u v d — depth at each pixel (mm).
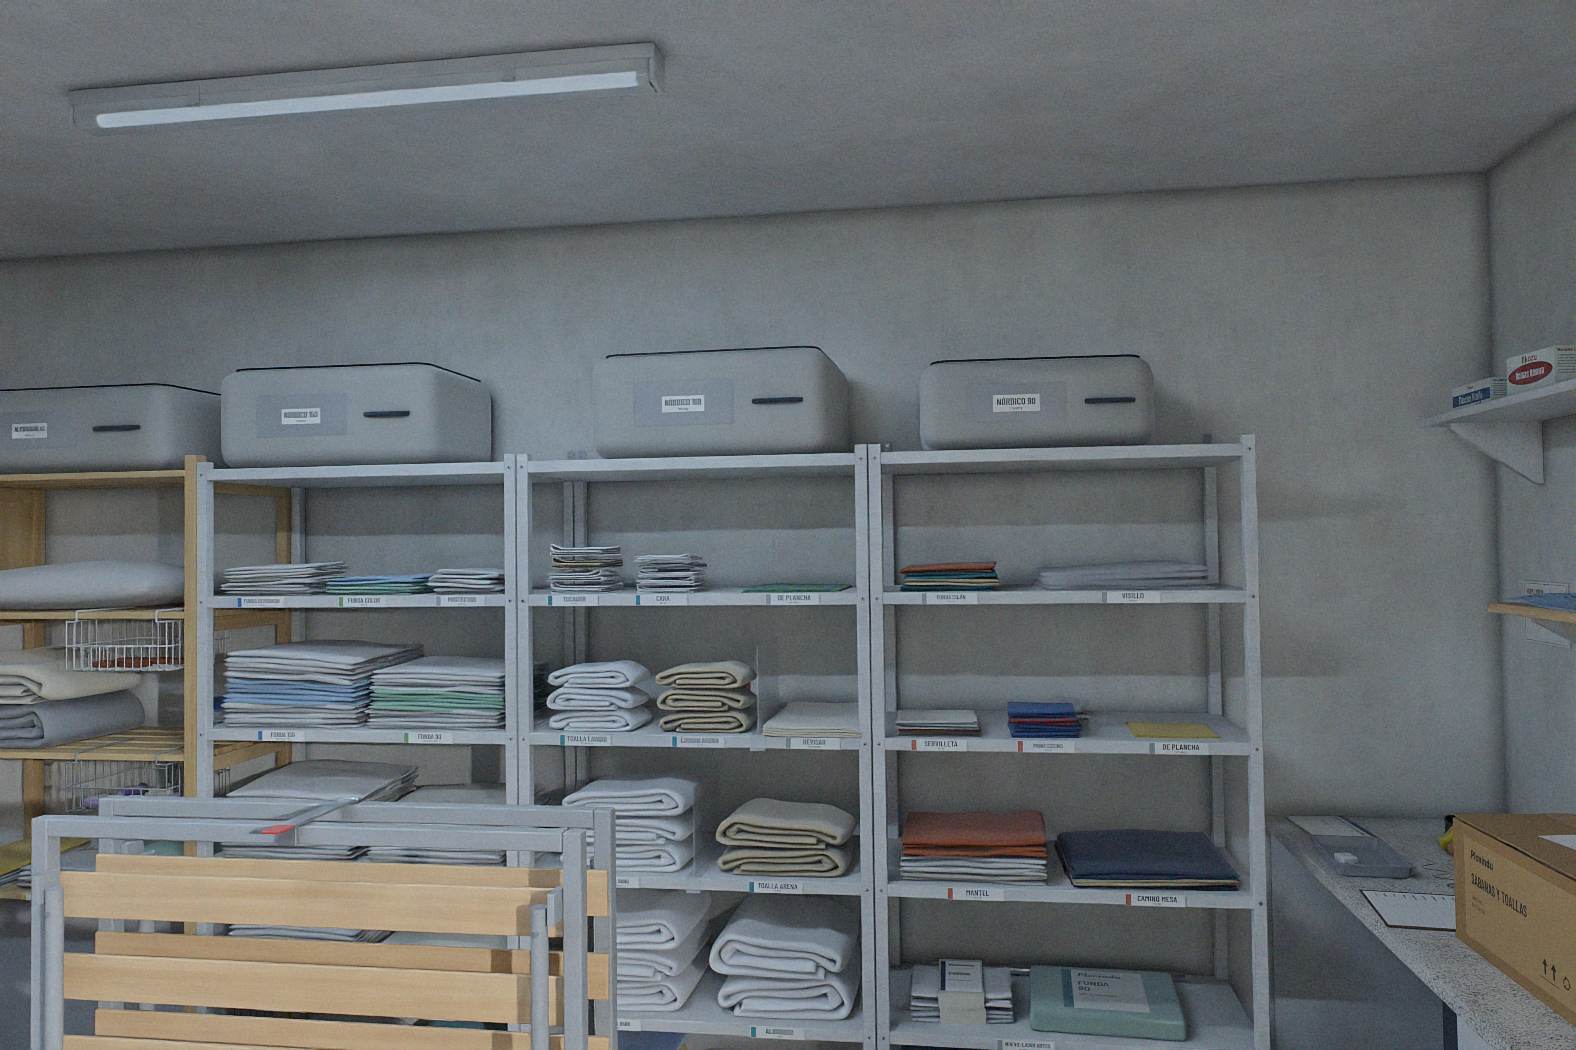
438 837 1445
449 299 3365
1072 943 3043
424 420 2914
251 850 2963
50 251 3507
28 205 3040
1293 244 2999
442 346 3365
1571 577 2550
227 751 3098
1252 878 2554
